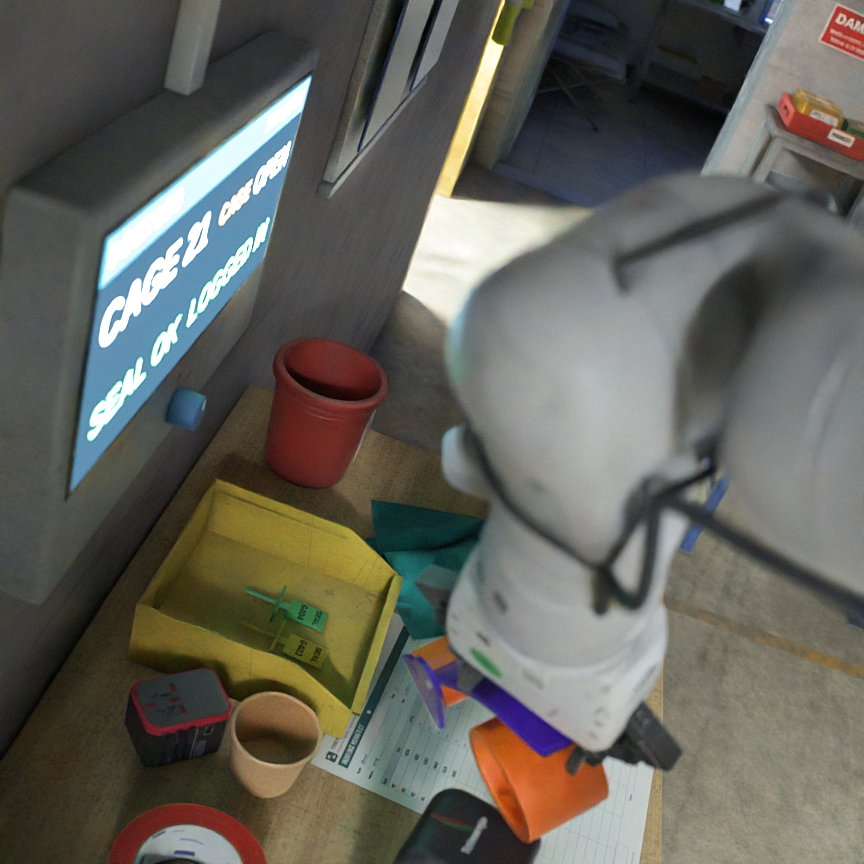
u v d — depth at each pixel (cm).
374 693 93.4
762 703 247.7
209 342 77.4
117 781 77.8
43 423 51.5
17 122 43.7
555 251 26.2
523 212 459.8
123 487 67.9
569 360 24.5
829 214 433.1
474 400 26.8
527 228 445.9
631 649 42.3
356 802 83.4
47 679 83.3
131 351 58.0
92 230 45.6
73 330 48.4
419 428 296.7
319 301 164.3
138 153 51.5
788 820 219.0
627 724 47.7
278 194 81.0
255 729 84.1
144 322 58.4
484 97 419.5
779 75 443.2
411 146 212.4
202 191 59.9
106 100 52.4
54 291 47.2
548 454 25.8
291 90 71.9
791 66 440.1
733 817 215.2
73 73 47.3
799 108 421.1
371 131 127.7
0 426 52.1
